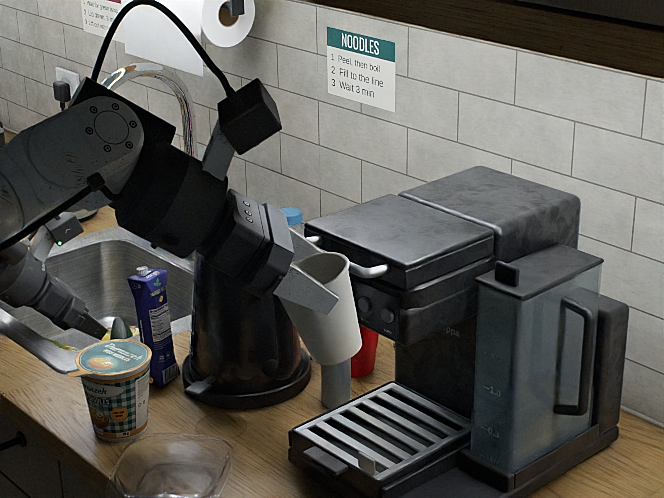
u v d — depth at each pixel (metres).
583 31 1.170
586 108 1.491
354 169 1.865
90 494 1.567
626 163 1.468
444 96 1.672
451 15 1.296
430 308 1.292
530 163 1.586
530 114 1.563
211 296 1.565
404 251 1.279
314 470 1.420
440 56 1.657
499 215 1.371
